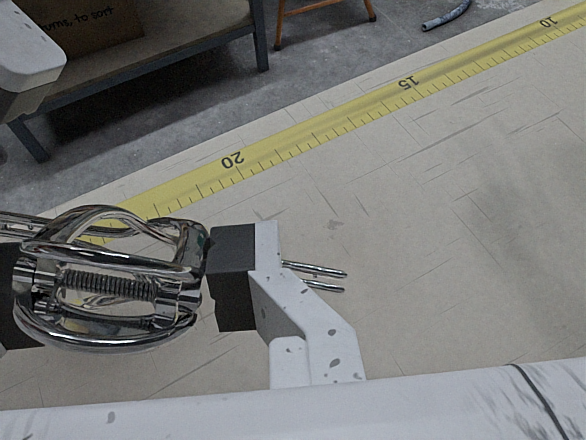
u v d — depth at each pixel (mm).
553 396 51
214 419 52
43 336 73
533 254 223
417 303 212
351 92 287
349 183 250
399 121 272
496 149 258
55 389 197
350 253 227
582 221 231
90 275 83
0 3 87
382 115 275
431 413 51
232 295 88
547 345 199
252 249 88
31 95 89
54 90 1307
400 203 241
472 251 225
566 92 280
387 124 271
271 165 258
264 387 195
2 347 91
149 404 54
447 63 297
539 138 261
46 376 200
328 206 242
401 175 251
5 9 87
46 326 74
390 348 201
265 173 256
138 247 234
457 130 267
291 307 75
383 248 228
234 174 256
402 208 240
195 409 53
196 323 88
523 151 257
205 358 202
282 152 263
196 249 91
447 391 53
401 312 210
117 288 83
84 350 73
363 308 212
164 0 1521
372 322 208
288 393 55
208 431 50
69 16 1271
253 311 91
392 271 221
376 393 54
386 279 219
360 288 217
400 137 266
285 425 50
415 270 221
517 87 284
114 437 50
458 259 223
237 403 54
